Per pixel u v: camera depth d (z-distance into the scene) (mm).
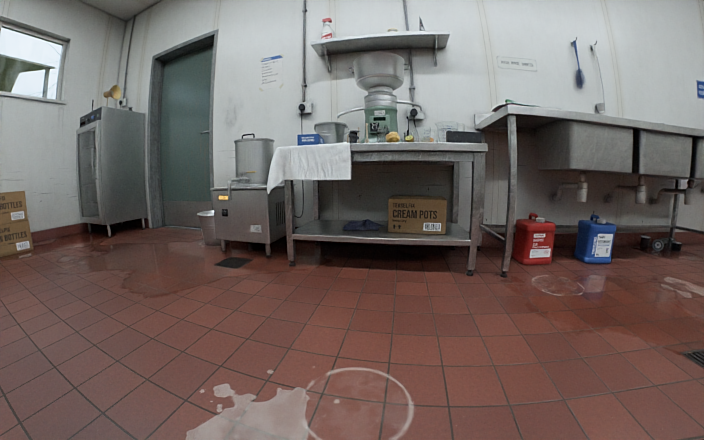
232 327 845
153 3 2259
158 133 2581
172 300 1005
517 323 765
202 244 1989
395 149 1250
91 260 1408
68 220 2093
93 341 618
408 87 1750
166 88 2515
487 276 1226
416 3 1625
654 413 258
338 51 1795
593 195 1450
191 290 1126
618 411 303
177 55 2396
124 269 1315
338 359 691
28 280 933
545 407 393
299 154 1374
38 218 1741
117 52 2447
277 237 1748
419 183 1823
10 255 1267
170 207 2676
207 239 1948
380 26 1729
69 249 1607
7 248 1253
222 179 2250
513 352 619
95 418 352
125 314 829
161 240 2081
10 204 1292
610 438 258
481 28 1529
